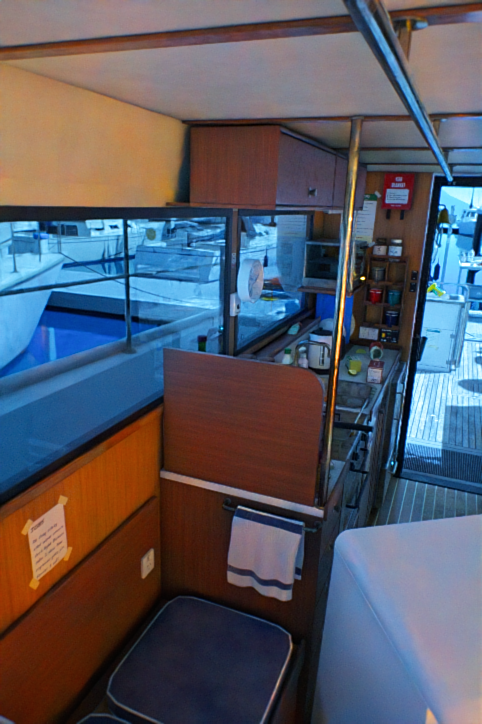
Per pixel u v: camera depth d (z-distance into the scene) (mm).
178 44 707
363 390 2697
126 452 1563
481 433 4377
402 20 576
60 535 1328
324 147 1806
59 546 1331
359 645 1330
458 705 987
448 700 998
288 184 1509
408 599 1224
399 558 1353
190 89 1029
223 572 1778
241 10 596
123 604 1635
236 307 2133
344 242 1344
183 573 1849
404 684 1118
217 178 1474
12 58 810
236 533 1640
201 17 623
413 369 3392
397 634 1151
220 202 1489
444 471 3708
